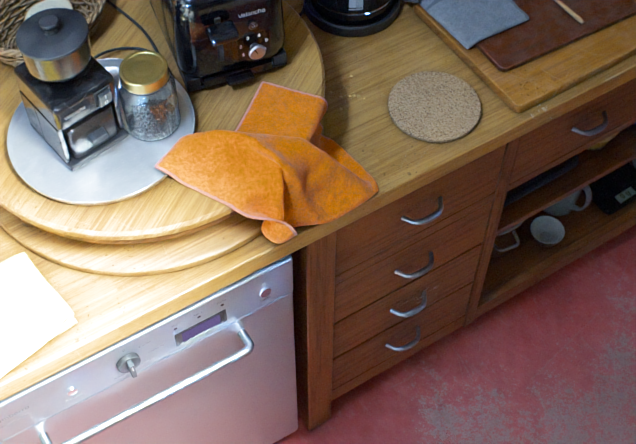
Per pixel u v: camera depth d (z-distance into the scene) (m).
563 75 1.681
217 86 1.536
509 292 2.321
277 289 1.643
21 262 1.443
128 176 1.425
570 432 2.240
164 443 1.843
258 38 1.476
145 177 1.424
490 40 1.715
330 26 1.757
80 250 1.472
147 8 1.646
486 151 1.647
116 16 1.635
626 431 2.239
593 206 2.460
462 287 2.142
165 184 1.421
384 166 1.589
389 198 1.580
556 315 2.427
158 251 1.471
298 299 1.810
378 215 1.695
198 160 1.429
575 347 2.373
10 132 1.467
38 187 1.414
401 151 1.608
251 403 1.925
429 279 2.008
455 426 2.253
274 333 1.761
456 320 2.261
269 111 1.501
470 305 2.232
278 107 1.506
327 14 1.757
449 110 1.647
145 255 1.466
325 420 2.242
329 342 1.942
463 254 2.014
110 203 1.395
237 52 1.482
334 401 2.293
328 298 1.800
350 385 2.191
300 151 1.454
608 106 1.890
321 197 1.499
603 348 2.371
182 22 1.409
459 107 1.651
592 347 2.373
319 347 1.934
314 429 2.251
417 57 1.737
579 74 1.683
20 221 1.504
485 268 2.123
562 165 2.202
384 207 1.686
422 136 1.613
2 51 1.505
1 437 1.501
